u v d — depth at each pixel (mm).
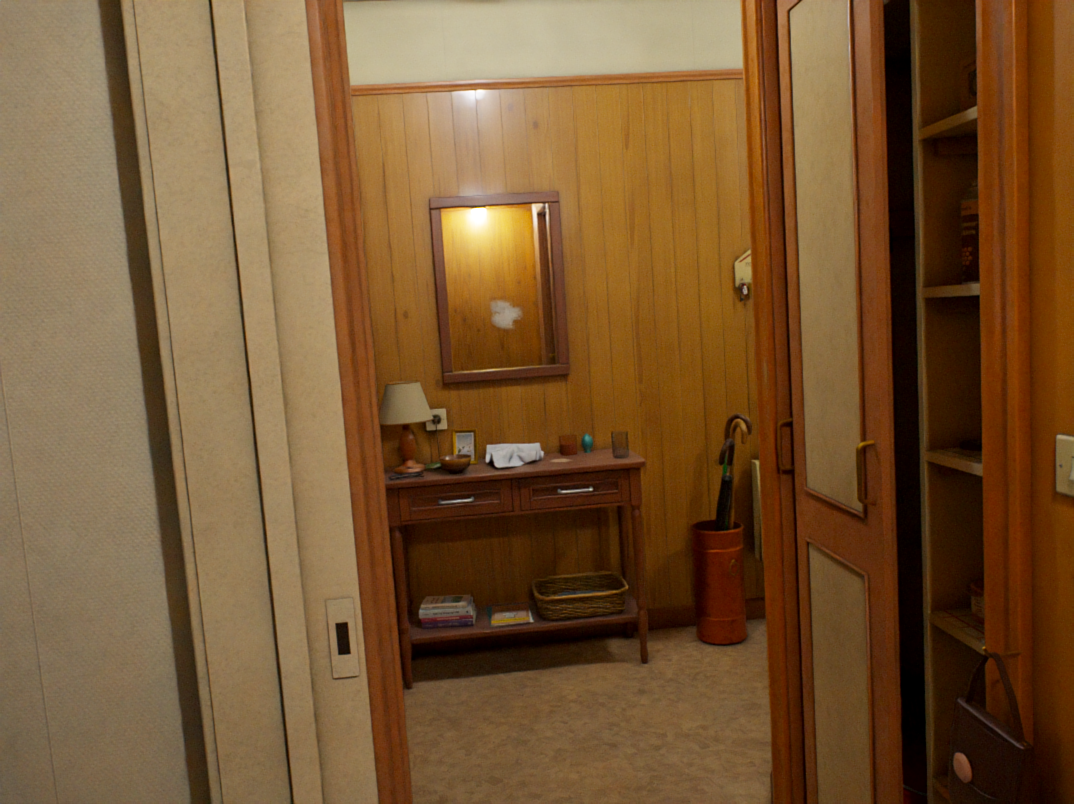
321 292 882
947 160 1622
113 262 947
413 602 3619
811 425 1965
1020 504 1204
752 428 3691
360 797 938
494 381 3563
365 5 3372
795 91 1911
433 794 2546
